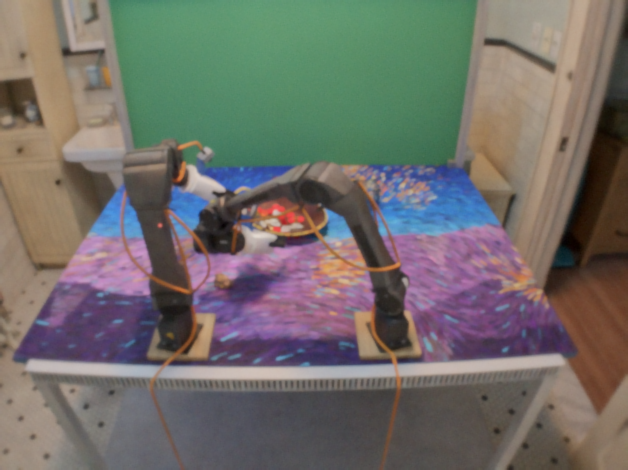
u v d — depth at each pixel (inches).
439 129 66.44
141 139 66.68
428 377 36.78
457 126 66.17
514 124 85.09
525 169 81.58
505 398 71.11
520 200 84.05
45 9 76.39
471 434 56.48
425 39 59.15
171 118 64.98
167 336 36.86
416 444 55.69
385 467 53.12
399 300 35.23
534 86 76.28
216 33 58.46
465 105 63.46
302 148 67.99
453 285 45.76
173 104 63.81
